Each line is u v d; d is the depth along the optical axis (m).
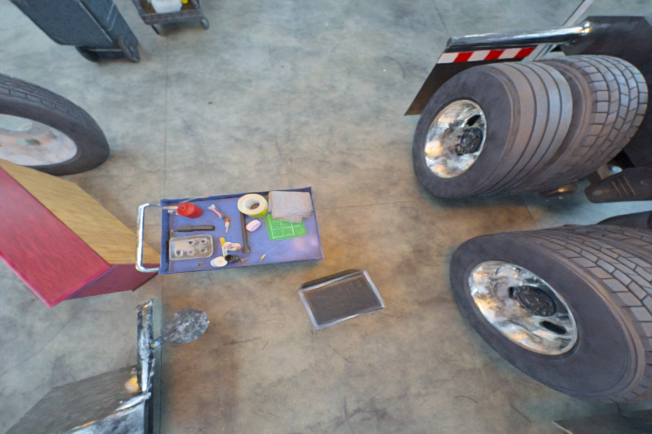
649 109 1.098
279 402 1.560
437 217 1.937
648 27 1.061
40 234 1.317
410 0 2.695
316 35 2.531
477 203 1.974
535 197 1.991
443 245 1.870
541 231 1.124
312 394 1.574
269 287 1.773
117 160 2.084
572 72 1.022
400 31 2.552
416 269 1.815
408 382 1.595
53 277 1.249
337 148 2.125
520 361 1.151
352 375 1.607
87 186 2.010
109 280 1.416
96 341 1.663
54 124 1.519
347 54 2.454
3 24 2.568
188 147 2.124
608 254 0.872
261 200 0.999
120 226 1.834
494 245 1.194
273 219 1.076
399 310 1.728
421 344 1.663
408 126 2.196
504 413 1.546
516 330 1.259
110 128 2.181
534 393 1.579
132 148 2.120
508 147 1.044
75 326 1.691
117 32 2.174
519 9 2.657
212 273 1.802
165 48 2.472
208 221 1.075
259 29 2.555
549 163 1.168
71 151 1.808
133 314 1.716
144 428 1.055
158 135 2.160
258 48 2.475
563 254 0.898
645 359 0.711
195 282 1.782
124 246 1.581
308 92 2.308
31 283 1.240
